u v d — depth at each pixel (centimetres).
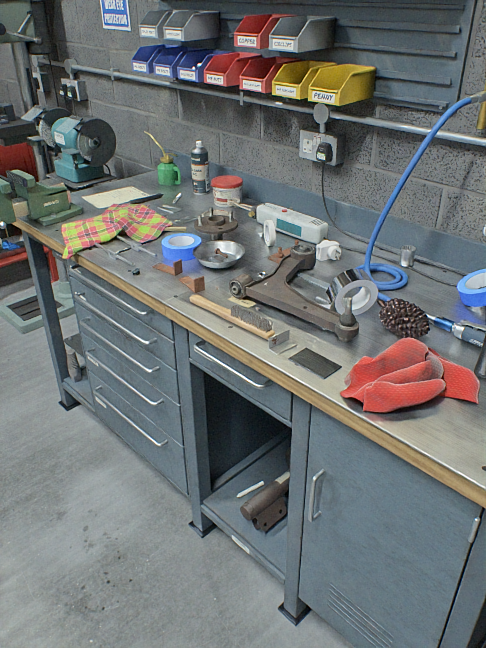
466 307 139.4
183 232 181.8
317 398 113.7
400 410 107.0
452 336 128.4
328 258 163.5
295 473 134.7
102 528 192.6
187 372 154.5
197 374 156.1
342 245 171.9
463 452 97.5
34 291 337.9
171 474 189.8
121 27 227.7
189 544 186.9
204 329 134.9
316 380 115.1
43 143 272.4
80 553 184.4
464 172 147.7
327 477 125.9
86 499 203.4
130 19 222.5
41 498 204.0
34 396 253.5
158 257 166.0
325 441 121.5
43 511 199.0
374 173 167.7
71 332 298.6
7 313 306.3
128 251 169.8
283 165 193.0
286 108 178.5
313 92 150.6
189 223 188.3
